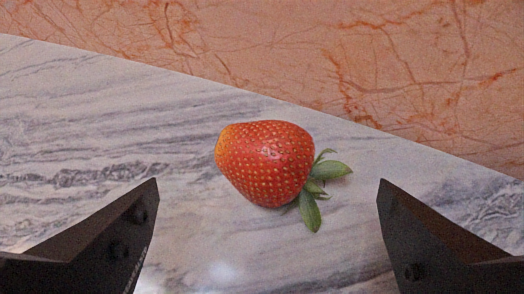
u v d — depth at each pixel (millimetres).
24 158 162
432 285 84
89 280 80
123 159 163
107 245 89
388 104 151
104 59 191
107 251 89
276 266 142
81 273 76
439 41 110
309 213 143
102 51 190
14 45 201
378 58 130
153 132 169
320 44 135
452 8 96
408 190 157
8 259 52
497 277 58
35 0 161
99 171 160
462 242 79
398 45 120
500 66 106
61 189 155
